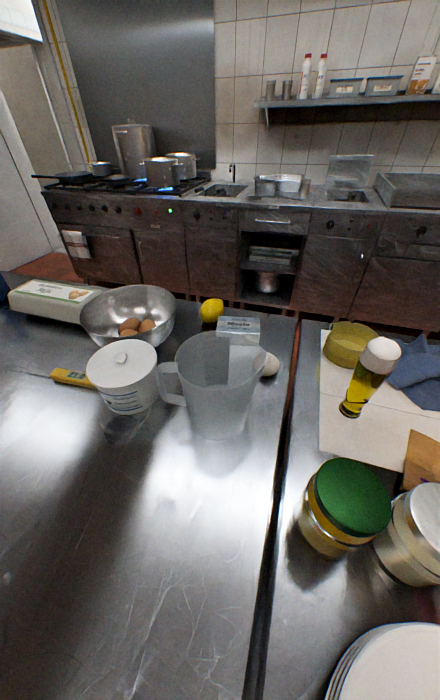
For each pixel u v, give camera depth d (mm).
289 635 251
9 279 848
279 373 511
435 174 1739
